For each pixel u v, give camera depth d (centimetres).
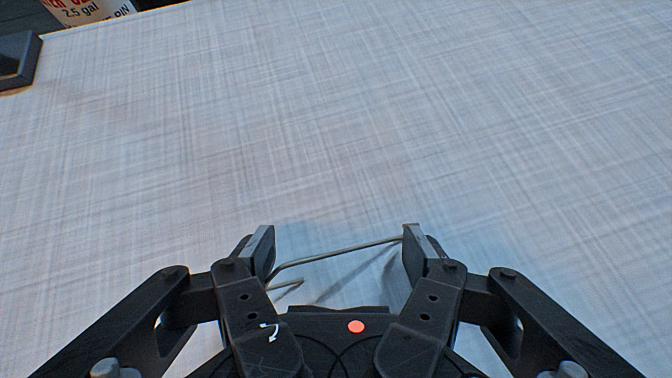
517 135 19.5
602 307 14.7
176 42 25.7
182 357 14.8
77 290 16.6
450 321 7.3
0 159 21.1
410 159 19.1
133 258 17.2
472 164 18.7
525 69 22.0
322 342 7.4
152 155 20.5
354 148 19.8
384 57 23.4
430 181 18.3
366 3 26.6
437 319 7.4
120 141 21.2
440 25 24.7
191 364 14.6
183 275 10.2
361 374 6.5
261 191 18.7
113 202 19.0
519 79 21.6
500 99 20.9
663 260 15.5
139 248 17.5
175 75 23.9
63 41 26.7
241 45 25.1
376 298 15.5
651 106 19.9
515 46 23.1
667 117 19.4
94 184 19.7
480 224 16.9
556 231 16.5
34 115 22.8
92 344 7.2
